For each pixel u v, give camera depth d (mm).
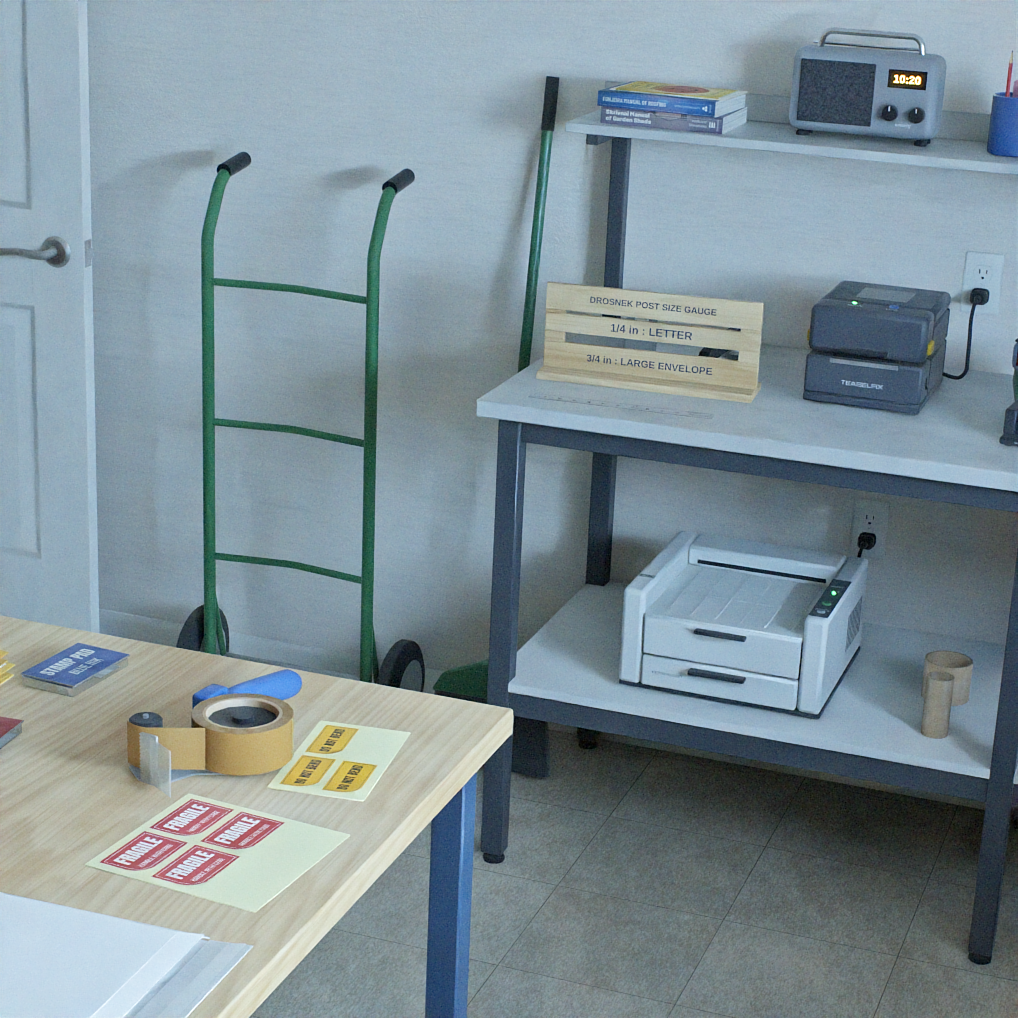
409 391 4427
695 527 4300
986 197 3924
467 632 4542
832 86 3792
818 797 4272
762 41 3980
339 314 4430
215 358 4557
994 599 4136
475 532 4469
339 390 4480
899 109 3767
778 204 4057
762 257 4097
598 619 4147
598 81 4106
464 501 4457
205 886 2044
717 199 4093
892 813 4219
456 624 4546
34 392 4573
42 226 4447
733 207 4088
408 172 4192
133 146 4479
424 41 4200
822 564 3932
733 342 3734
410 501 4499
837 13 3919
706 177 4088
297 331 4474
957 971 3653
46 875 2054
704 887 3897
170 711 2428
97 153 4512
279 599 4675
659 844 4050
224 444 4610
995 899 3633
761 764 4388
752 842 4074
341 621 4638
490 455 4407
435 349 4380
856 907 3850
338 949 3633
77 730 2368
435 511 4486
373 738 2380
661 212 4138
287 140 4358
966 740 3680
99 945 1904
